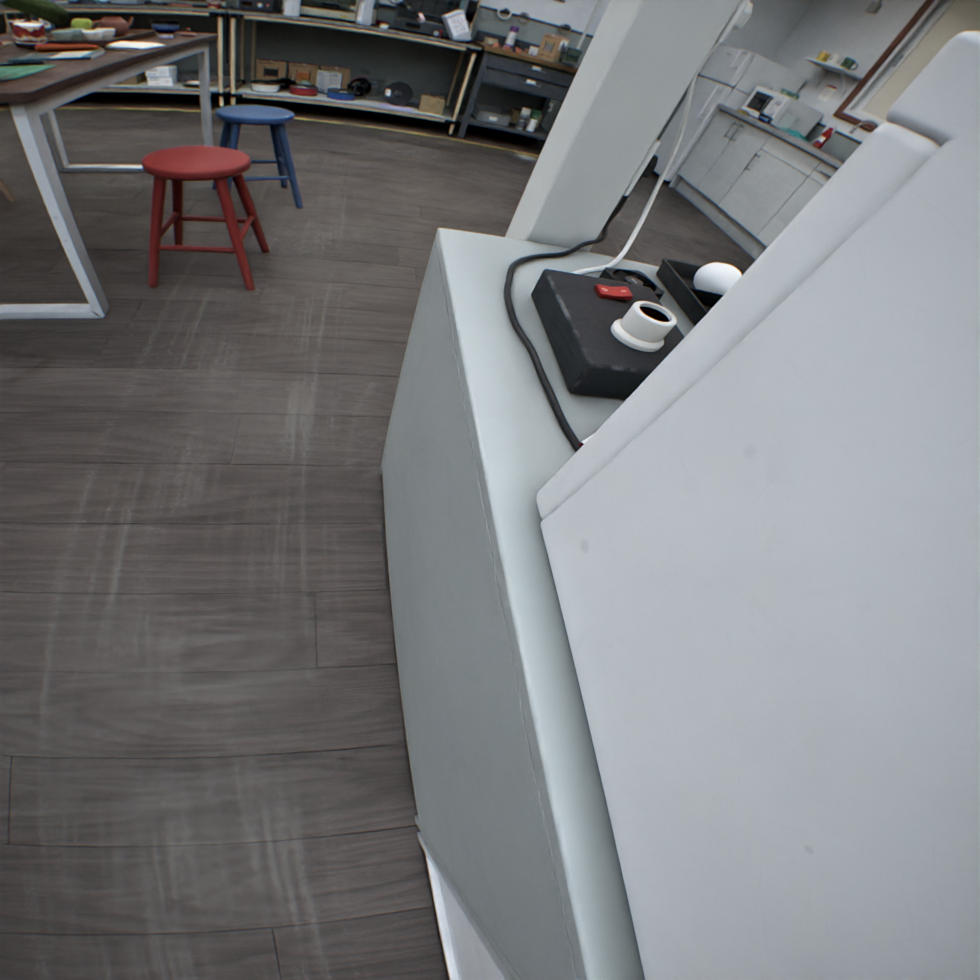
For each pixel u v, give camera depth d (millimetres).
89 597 767
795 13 2420
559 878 190
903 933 68
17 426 909
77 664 693
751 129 2627
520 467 329
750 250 2918
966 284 78
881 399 100
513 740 259
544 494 289
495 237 535
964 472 82
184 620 800
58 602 743
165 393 1076
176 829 586
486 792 308
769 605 131
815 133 2696
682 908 140
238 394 1133
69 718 637
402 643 734
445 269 463
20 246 1248
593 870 188
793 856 105
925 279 86
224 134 1474
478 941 330
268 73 2547
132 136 1952
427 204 2063
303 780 695
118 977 404
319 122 2604
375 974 512
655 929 152
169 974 432
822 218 108
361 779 721
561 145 449
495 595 294
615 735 204
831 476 114
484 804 313
